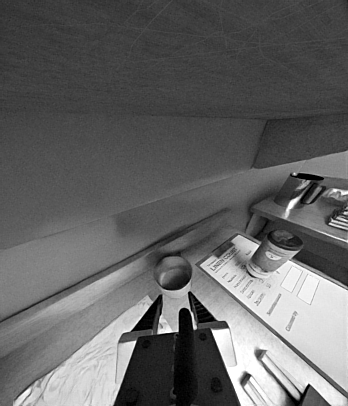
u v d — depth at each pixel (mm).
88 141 159
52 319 256
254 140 370
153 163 226
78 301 271
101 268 291
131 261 309
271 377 207
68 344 248
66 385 206
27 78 53
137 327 134
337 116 268
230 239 468
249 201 633
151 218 298
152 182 246
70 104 99
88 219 213
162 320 274
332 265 962
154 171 236
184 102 107
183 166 269
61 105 101
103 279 279
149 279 352
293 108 165
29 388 199
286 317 269
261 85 73
